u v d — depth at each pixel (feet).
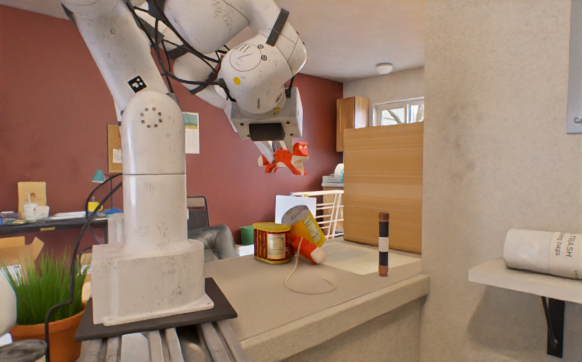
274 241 2.908
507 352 2.285
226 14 1.669
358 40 13.235
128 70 1.953
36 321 1.973
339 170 18.537
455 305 2.497
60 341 2.019
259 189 16.397
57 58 11.161
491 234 2.319
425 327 2.655
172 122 1.639
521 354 2.232
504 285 1.876
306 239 3.171
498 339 2.318
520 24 2.158
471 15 2.344
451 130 2.464
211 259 7.539
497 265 2.078
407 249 3.311
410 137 3.247
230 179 15.379
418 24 11.763
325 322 1.898
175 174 1.680
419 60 15.730
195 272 1.691
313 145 18.523
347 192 3.797
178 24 1.674
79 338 1.397
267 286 2.376
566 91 2.020
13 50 10.454
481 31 2.307
